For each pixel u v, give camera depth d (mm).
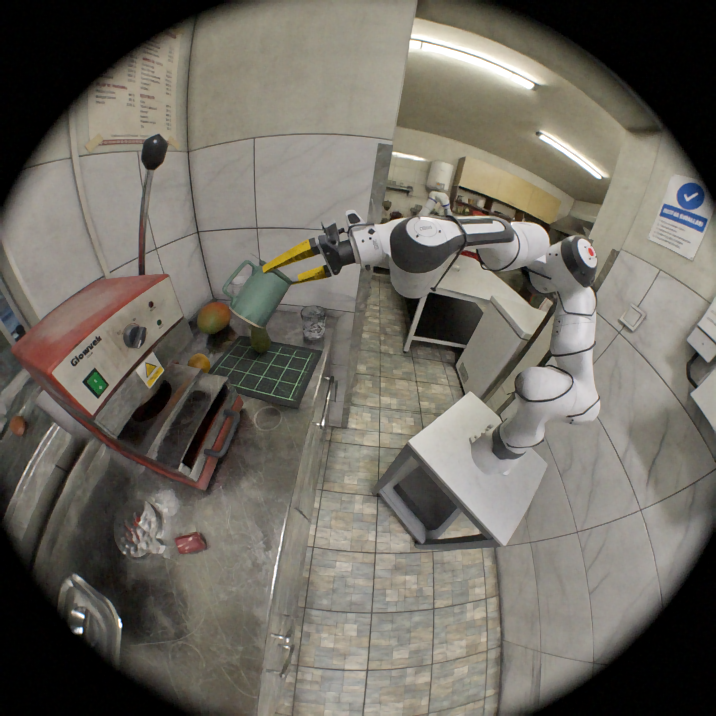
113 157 171
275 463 386
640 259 347
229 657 115
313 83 273
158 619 118
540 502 724
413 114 1721
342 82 273
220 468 354
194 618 147
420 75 858
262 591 215
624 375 453
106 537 175
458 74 713
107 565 140
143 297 199
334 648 497
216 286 743
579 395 328
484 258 386
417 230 266
